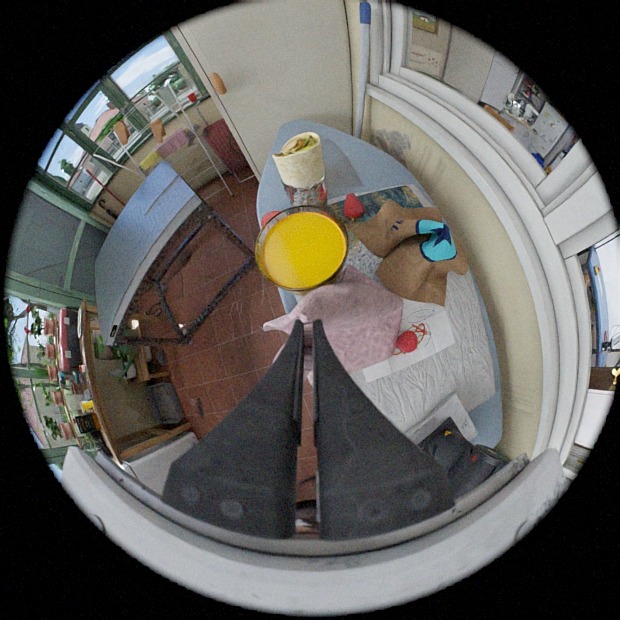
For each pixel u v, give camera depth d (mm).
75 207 507
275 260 177
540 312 153
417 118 229
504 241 221
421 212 306
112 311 522
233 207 1434
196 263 1393
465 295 284
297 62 207
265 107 364
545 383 130
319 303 110
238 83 235
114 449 369
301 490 879
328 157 368
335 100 390
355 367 290
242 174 1502
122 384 989
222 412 1176
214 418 1175
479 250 305
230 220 1412
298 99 364
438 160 287
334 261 170
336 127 524
